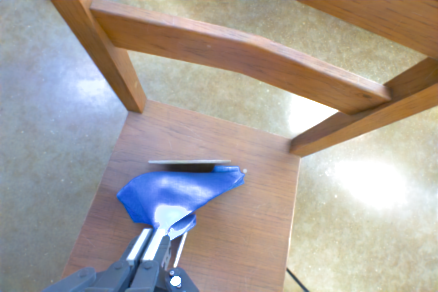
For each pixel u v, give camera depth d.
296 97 0.995
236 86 0.969
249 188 0.459
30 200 0.811
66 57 0.903
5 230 0.787
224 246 0.437
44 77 0.881
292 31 1.043
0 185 0.807
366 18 0.174
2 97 0.852
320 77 0.241
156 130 0.455
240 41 0.227
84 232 0.412
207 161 0.348
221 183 0.359
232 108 0.952
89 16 0.217
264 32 1.025
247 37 0.228
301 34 1.046
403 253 0.944
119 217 0.423
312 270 0.890
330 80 0.240
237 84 0.971
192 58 0.275
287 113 0.978
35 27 0.906
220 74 0.969
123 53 0.307
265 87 0.984
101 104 0.891
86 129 0.870
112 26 0.236
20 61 0.879
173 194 0.269
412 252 0.950
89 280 0.132
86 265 0.405
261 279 0.436
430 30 0.165
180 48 0.257
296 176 0.475
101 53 0.274
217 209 0.446
